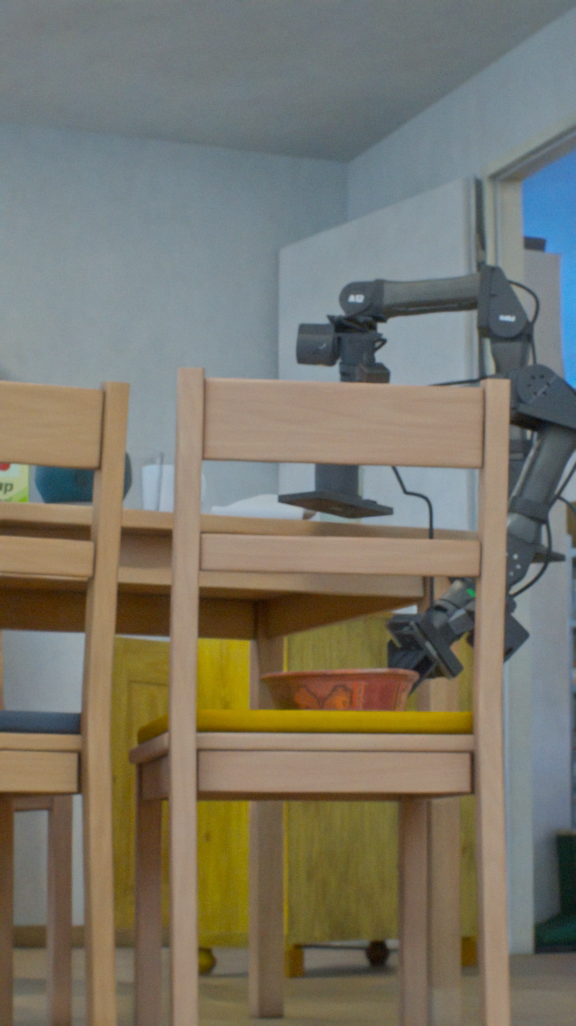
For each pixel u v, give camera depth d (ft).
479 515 9.176
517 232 22.116
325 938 17.277
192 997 8.628
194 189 24.646
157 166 24.518
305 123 24.019
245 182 24.893
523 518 10.167
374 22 21.067
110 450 9.150
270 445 8.978
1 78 22.556
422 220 22.555
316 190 25.213
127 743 17.407
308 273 24.175
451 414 9.112
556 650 22.541
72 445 9.111
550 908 22.105
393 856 18.001
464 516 21.585
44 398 9.064
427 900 10.620
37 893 22.845
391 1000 14.166
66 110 23.561
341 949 22.656
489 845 8.976
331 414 9.025
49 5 20.601
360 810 17.750
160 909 9.999
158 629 12.675
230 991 15.190
